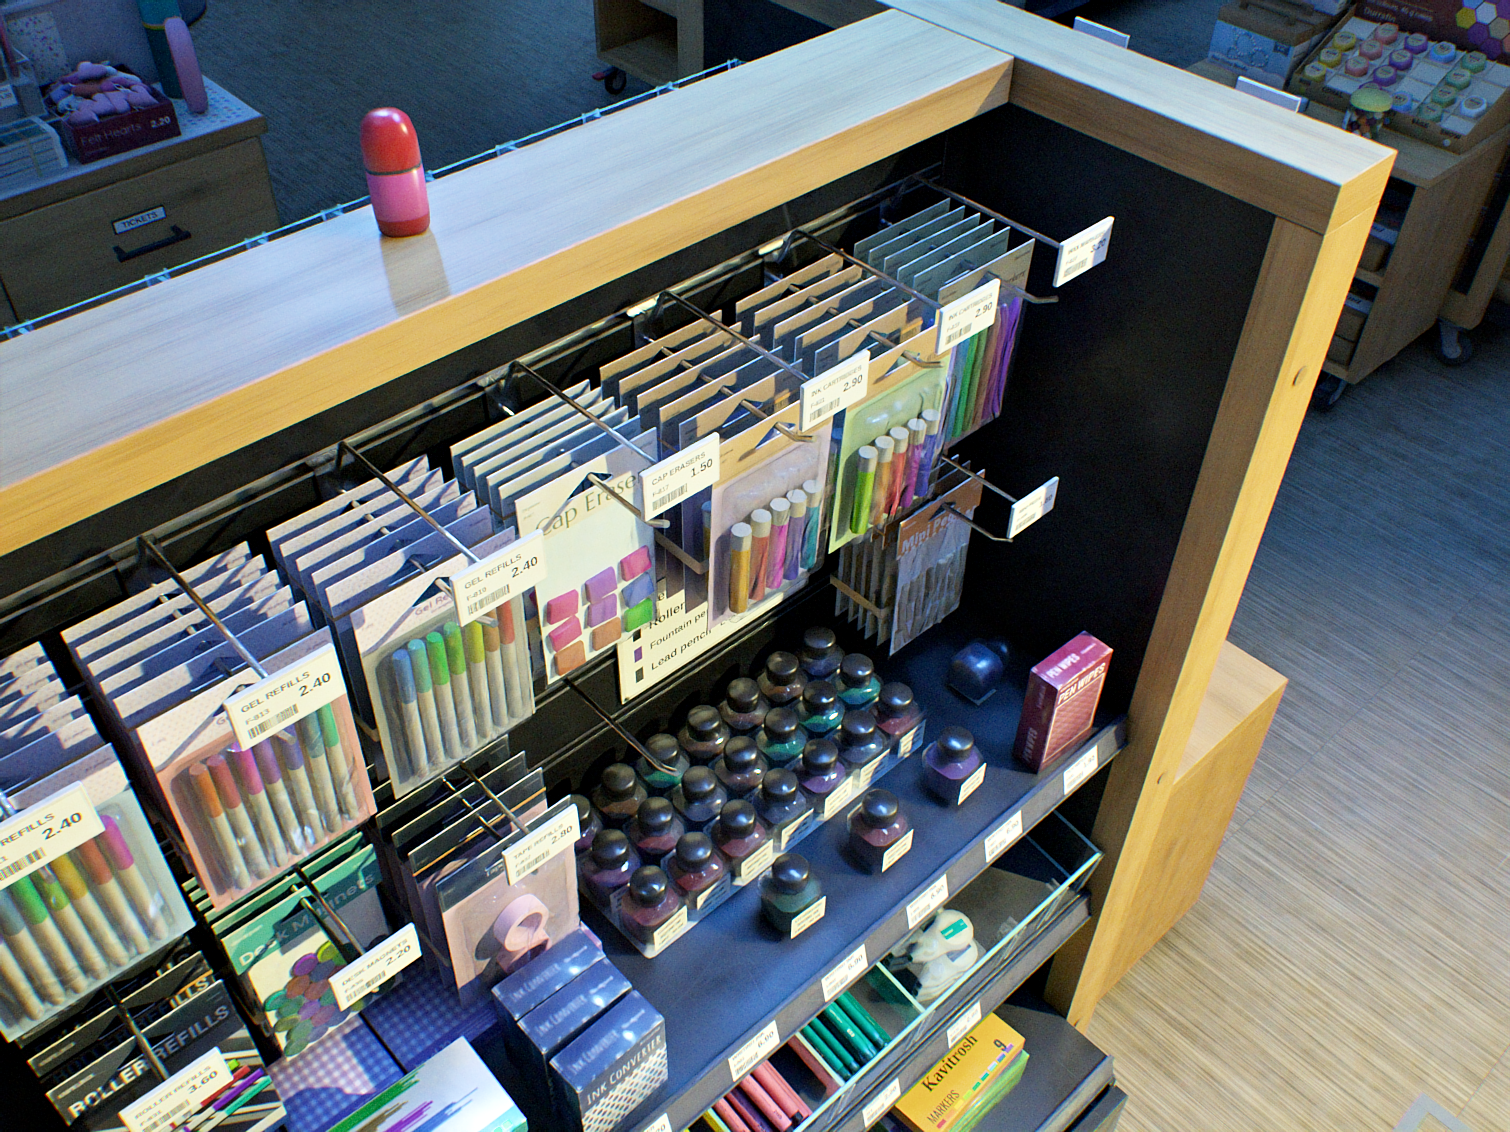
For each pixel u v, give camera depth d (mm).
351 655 781
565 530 840
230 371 704
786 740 1154
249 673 701
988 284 862
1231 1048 1905
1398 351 3147
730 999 1037
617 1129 960
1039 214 1051
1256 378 971
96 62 2413
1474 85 2670
